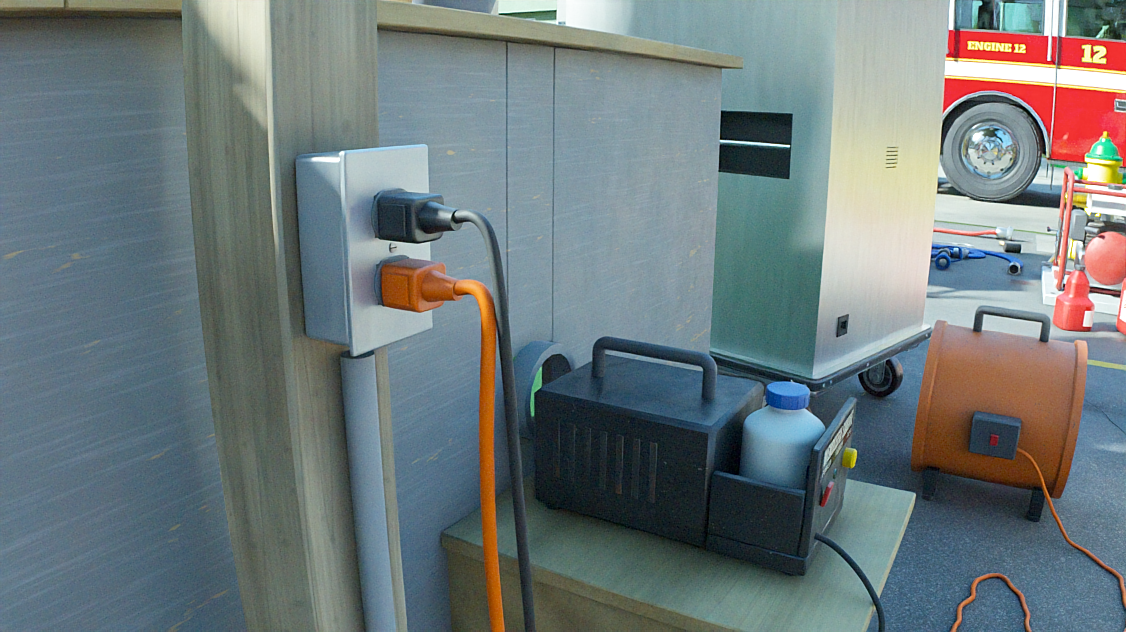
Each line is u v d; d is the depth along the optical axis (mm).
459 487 930
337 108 476
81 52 478
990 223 6248
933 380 1664
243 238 470
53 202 480
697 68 1348
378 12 669
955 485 1806
